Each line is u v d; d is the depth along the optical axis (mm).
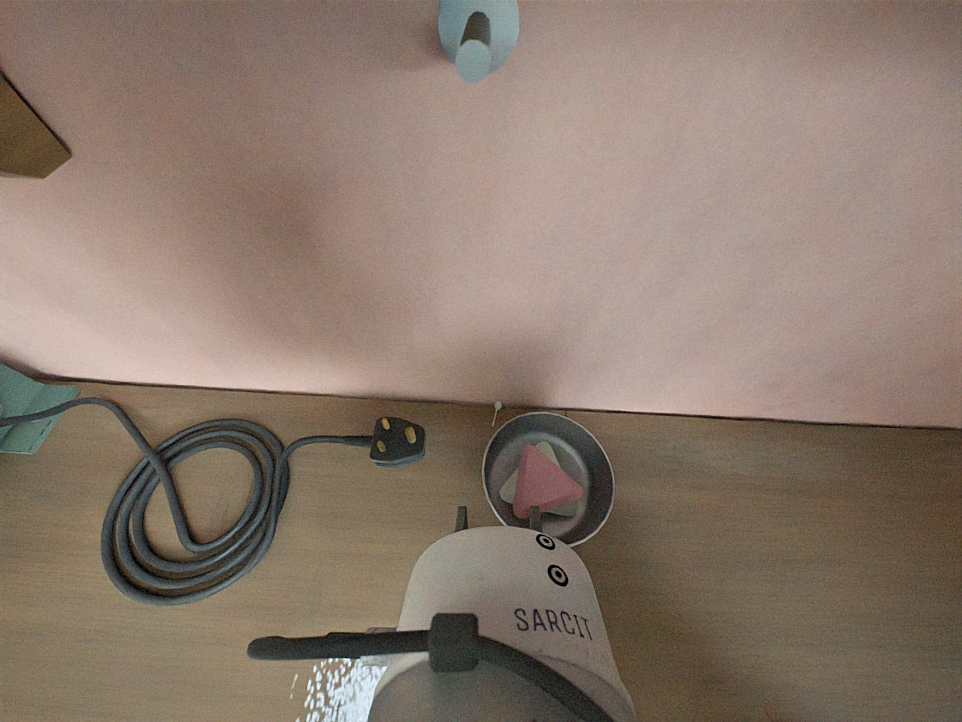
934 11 100
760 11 102
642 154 139
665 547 273
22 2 106
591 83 120
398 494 285
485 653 81
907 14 101
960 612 256
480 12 102
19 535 254
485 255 185
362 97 126
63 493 271
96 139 141
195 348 275
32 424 293
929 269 180
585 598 119
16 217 175
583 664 87
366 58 116
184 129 137
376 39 112
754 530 283
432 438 312
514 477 289
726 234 168
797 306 208
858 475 312
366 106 128
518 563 123
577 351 258
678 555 270
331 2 105
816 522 288
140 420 307
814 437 331
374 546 263
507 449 308
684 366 269
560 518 279
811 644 242
